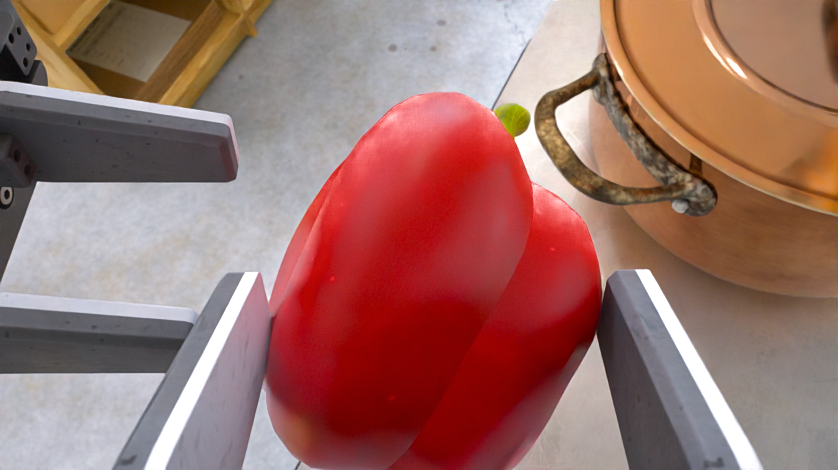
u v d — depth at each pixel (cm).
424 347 11.4
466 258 11.3
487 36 164.4
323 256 11.8
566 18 47.1
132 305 12.8
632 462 11.4
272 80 168.0
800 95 27.6
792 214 26.4
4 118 14.4
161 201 155.6
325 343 11.5
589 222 39.6
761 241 29.3
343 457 12.1
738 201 27.7
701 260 33.8
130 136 15.0
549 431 34.4
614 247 38.6
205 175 16.5
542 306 11.9
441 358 11.6
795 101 27.3
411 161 11.4
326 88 164.2
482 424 11.8
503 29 164.7
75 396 135.9
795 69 28.2
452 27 167.4
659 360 10.5
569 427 34.4
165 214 153.7
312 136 157.9
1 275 16.5
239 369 12.0
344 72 165.8
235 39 173.6
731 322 35.7
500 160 11.8
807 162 26.2
